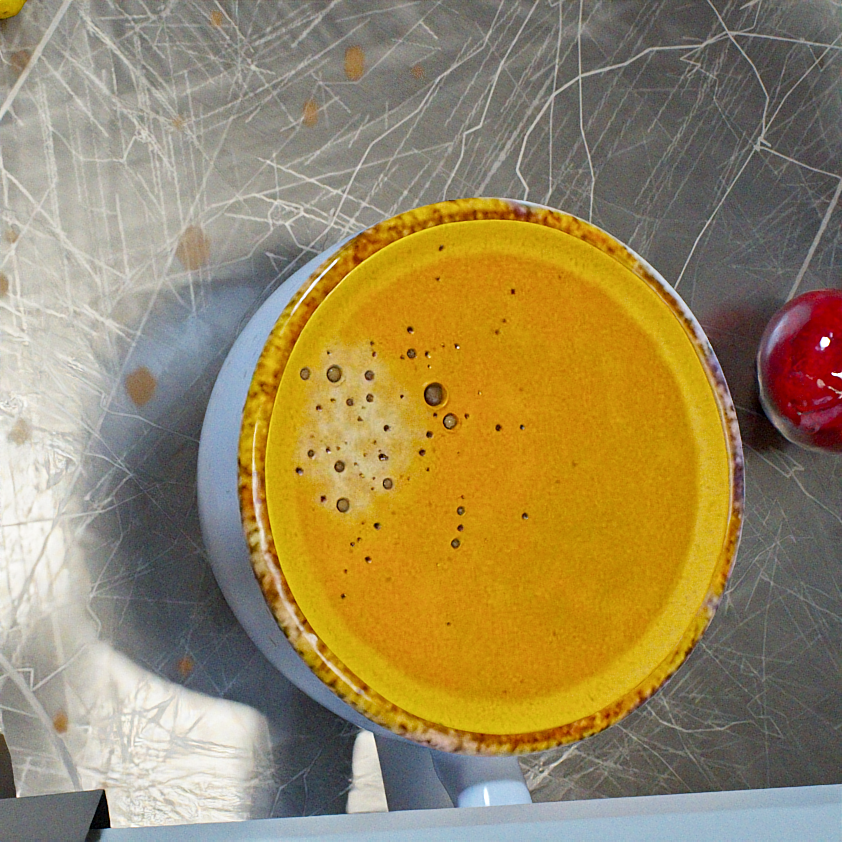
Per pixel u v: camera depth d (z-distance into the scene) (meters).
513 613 0.225
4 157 0.254
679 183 0.289
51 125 0.257
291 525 0.216
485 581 0.224
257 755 0.260
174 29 0.264
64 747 0.251
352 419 0.220
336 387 0.219
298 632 0.214
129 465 0.257
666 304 0.233
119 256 0.259
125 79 0.261
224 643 0.260
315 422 0.218
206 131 0.264
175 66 0.263
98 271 0.257
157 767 0.255
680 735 0.282
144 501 0.257
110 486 0.256
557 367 0.229
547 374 0.229
